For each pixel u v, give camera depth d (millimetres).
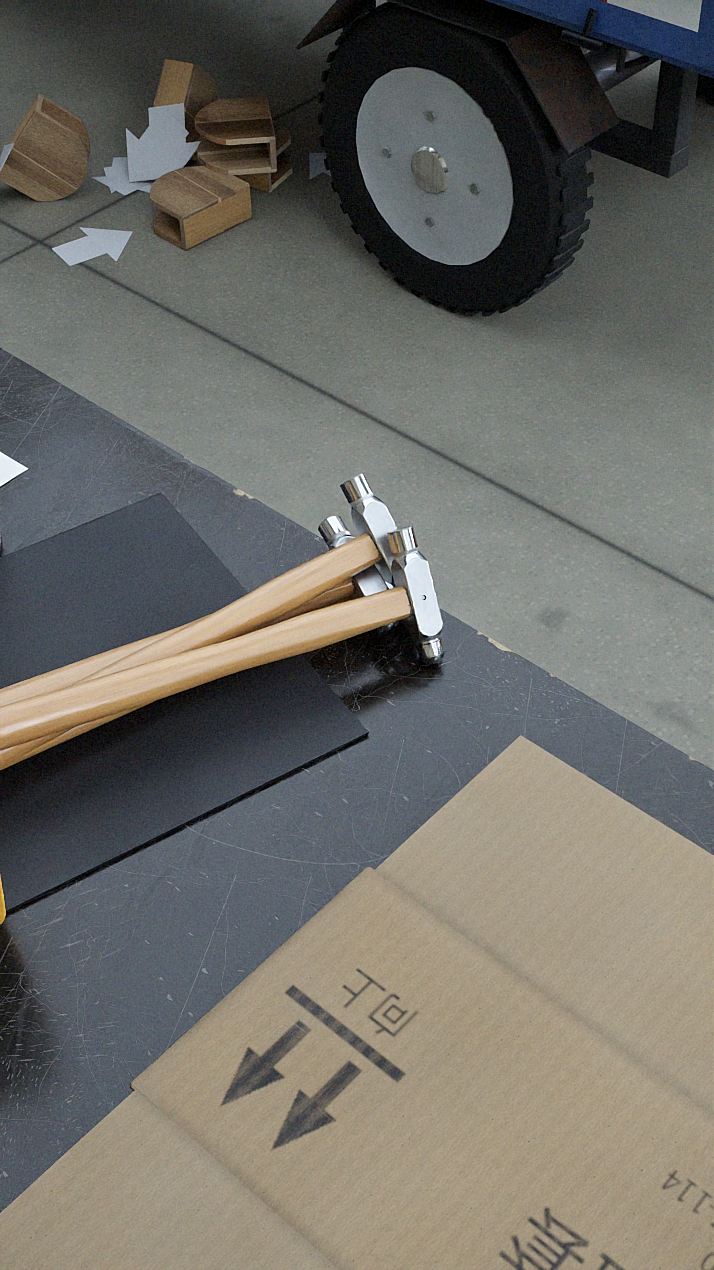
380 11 2275
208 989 710
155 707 830
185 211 2624
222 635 815
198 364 2427
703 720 1884
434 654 841
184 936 730
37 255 2663
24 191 2775
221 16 3323
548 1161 640
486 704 829
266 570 907
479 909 728
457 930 721
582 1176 635
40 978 716
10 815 780
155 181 2696
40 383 1042
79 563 911
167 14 3336
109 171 2860
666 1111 654
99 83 3114
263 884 750
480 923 723
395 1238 619
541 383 2372
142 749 809
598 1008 690
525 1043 678
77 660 856
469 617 2018
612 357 2416
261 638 806
